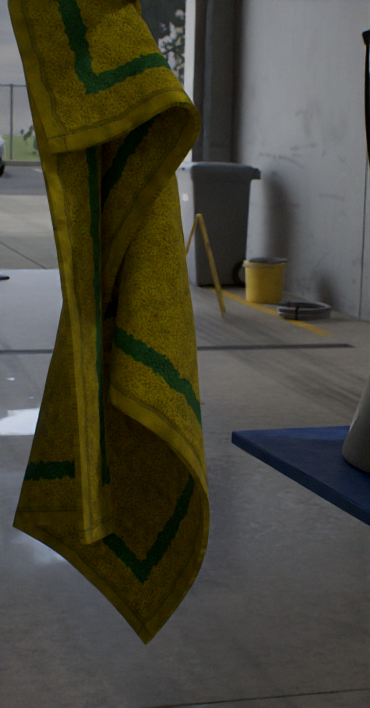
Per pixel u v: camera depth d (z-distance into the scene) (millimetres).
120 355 892
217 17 11021
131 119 867
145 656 3141
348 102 8892
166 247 898
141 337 887
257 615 3421
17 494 4473
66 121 868
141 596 1021
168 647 3199
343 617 3421
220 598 3537
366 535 4113
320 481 1112
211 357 7185
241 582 3665
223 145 11201
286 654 3173
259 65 10513
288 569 3781
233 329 8185
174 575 999
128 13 891
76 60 876
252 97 10683
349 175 8902
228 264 10277
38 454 968
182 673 3049
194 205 10130
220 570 3759
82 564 1037
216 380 6544
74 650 3167
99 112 873
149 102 863
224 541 4021
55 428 956
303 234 9705
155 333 889
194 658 3136
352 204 8865
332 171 9173
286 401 6084
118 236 899
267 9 10316
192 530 973
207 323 8406
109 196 907
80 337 865
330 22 9152
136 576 1022
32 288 9947
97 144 871
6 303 9104
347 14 8878
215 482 4681
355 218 8824
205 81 11007
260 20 10470
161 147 888
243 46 10863
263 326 8335
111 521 902
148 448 1002
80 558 1036
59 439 954
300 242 9765
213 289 10141
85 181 879
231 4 11032
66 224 863
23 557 3831
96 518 877
